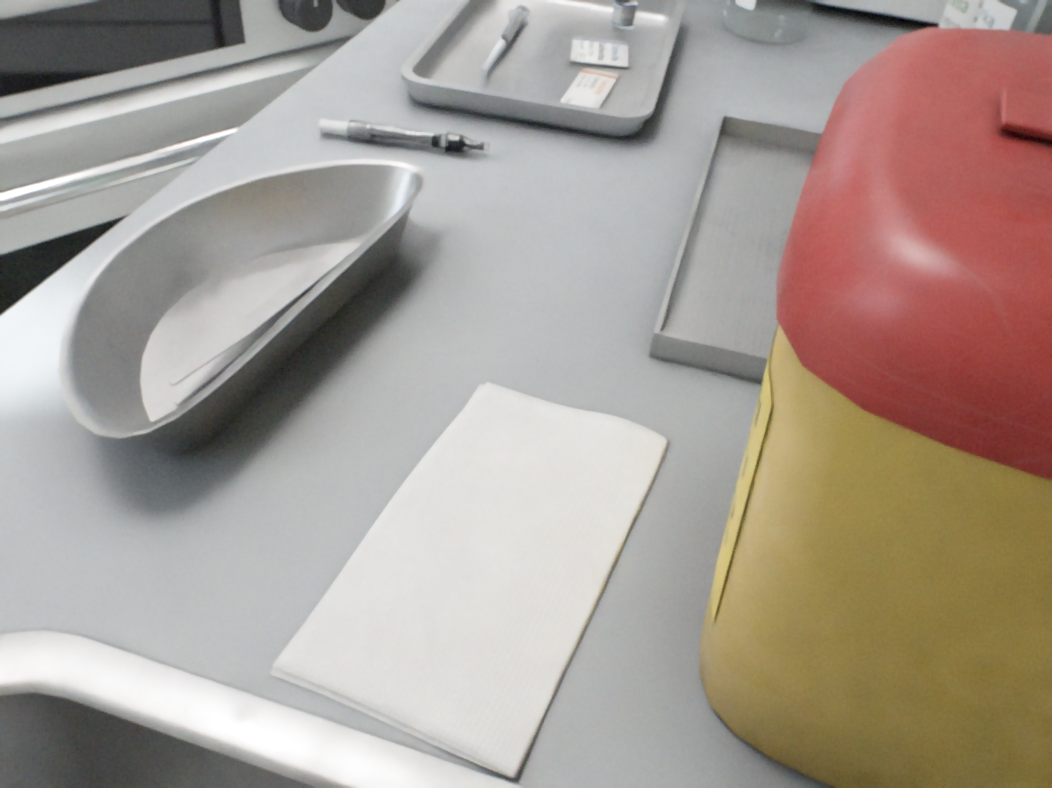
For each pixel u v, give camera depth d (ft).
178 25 2.889
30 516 1.235
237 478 1.311
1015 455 0.627
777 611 0.890
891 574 0.771
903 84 0.833
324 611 1.150
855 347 0.654
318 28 3.100
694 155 2.152
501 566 1.221
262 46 3.130
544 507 1.303
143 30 2.825
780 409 0.786
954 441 0.642
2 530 1.214
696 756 1.048
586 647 1.145
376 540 1.238
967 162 0.719
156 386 1.433
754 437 0.873
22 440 1.336
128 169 2.770
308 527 1.254
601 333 1.621
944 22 2.409
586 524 1.286
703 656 1.098
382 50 2.479
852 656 0.863
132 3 2.759
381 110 2.211
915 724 0.890
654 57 2.556
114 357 1.401
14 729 1.091
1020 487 0.657
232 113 3.084
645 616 1.185
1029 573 0.706
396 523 1.263
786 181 2.077
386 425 1.412
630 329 1.636
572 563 1.234
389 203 1.763
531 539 1.258
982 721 0.847
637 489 1.345
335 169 1.735
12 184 2.727
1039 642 0.751
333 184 1.741
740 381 1.550
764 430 0.822
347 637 1.125
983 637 0.773
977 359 0.607
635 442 1.403
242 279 1.657
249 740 1.019
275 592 1.173
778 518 0.828
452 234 1.826
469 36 2.574
